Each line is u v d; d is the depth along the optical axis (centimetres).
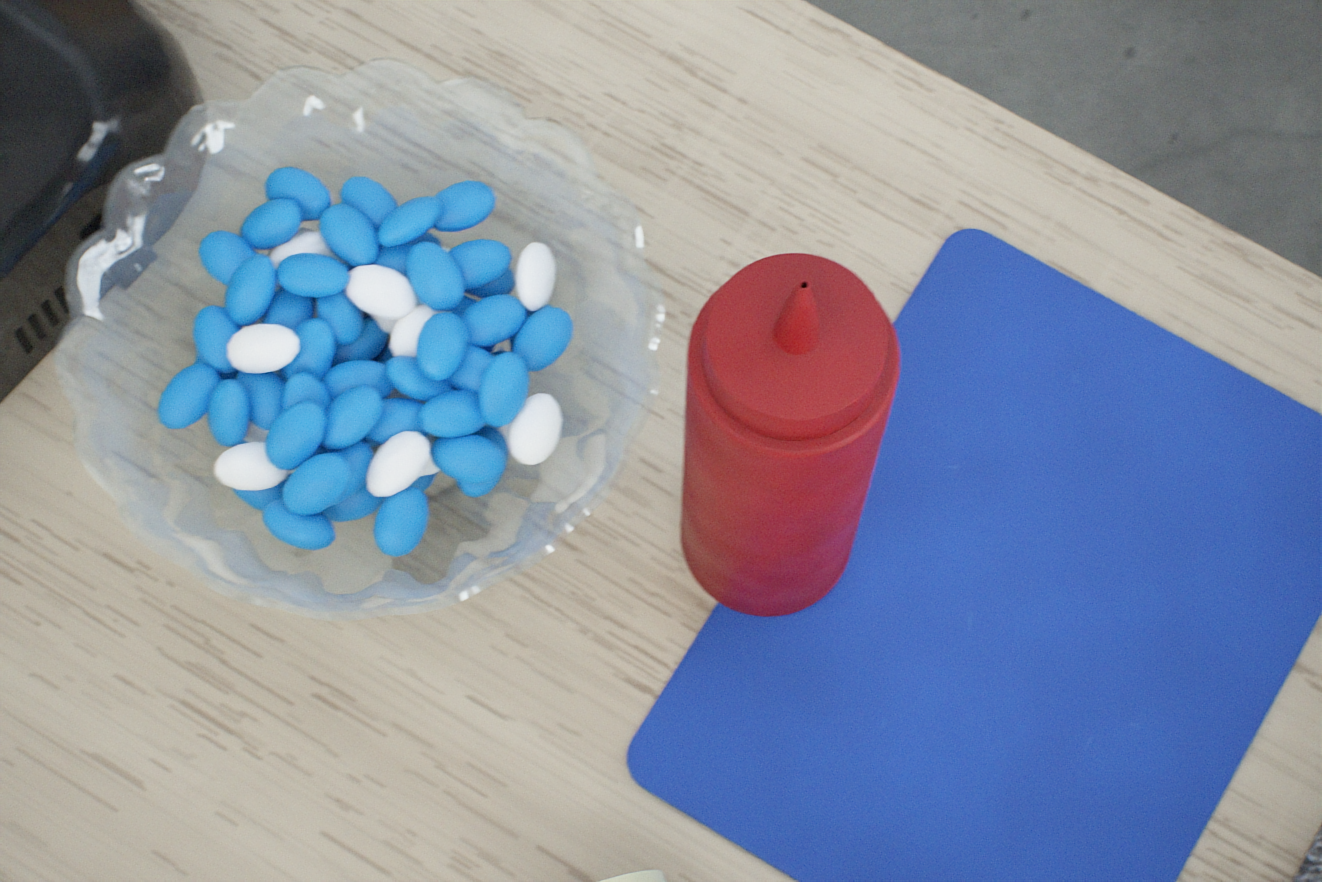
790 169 85.2
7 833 77.7
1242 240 84.4
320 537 75.3
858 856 77.5
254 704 79.1
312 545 75.3
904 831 77.8
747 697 79.1
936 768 78.4
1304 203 188.9
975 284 83.7
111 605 80.1
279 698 79.1
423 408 76.2
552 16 87.0
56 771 78.3
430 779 78.3
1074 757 78.5
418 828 77.8
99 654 79.6
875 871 77.4
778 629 79.8
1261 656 79.6
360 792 78.2
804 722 78.8
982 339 83.0
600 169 85.1
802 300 61.4
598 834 77.8
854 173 85.1
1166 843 77.7
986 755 78.5
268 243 78.3
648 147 85.4
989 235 84.3
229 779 78.3
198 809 78.0
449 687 79.3
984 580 80.4
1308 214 188.6
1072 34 193.3
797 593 77.6
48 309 80.2
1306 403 82.6
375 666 79.5
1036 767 78.4
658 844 77.7
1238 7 194.2
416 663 79.5
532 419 76.4
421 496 75.9
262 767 78.4
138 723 78.9
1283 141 190.5
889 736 78.7
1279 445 81.9
